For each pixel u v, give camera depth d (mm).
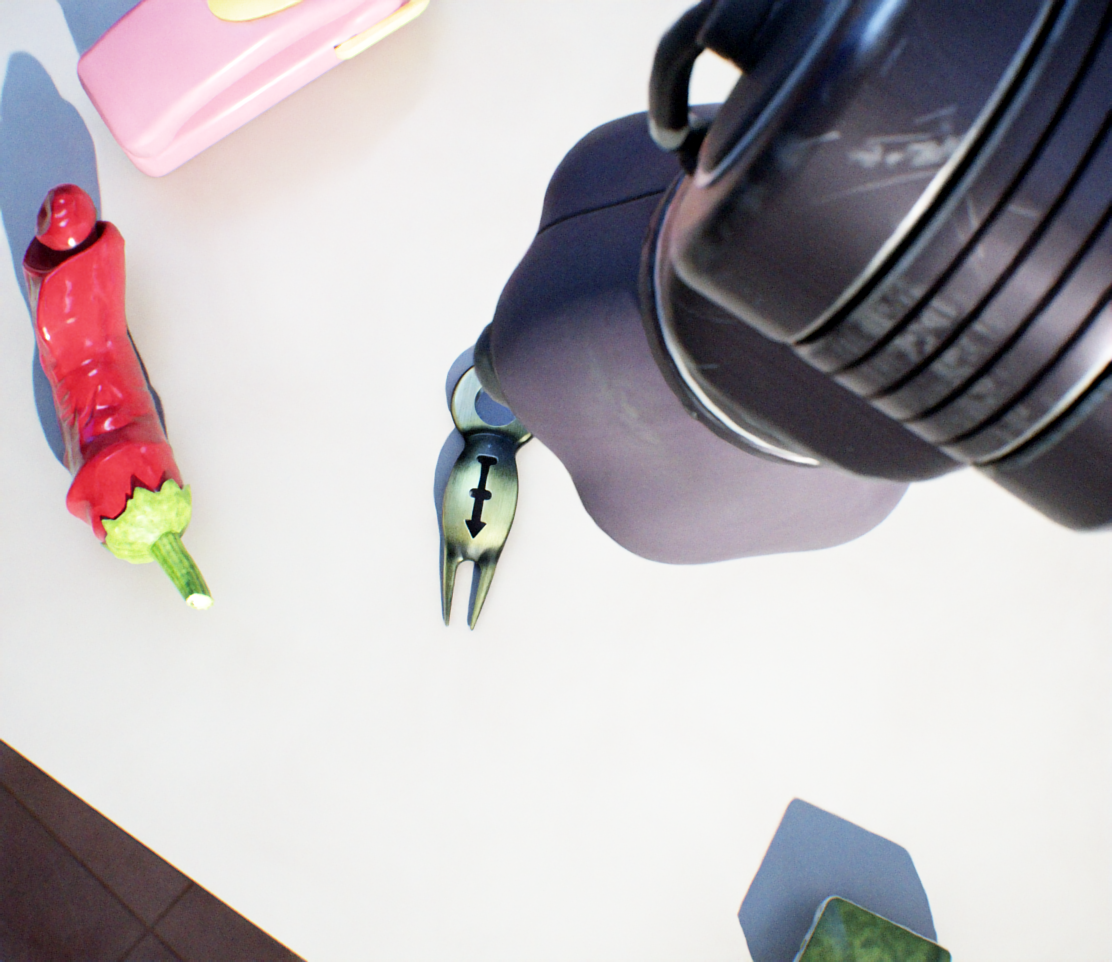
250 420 725
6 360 733
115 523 685
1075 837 689
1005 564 706
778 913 689
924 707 699
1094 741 694
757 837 694
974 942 685
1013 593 704
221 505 721
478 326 728
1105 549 705
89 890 1435
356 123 742
